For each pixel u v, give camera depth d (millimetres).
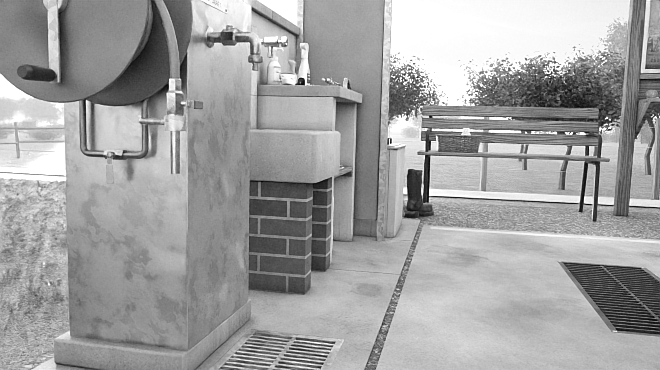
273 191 2090
